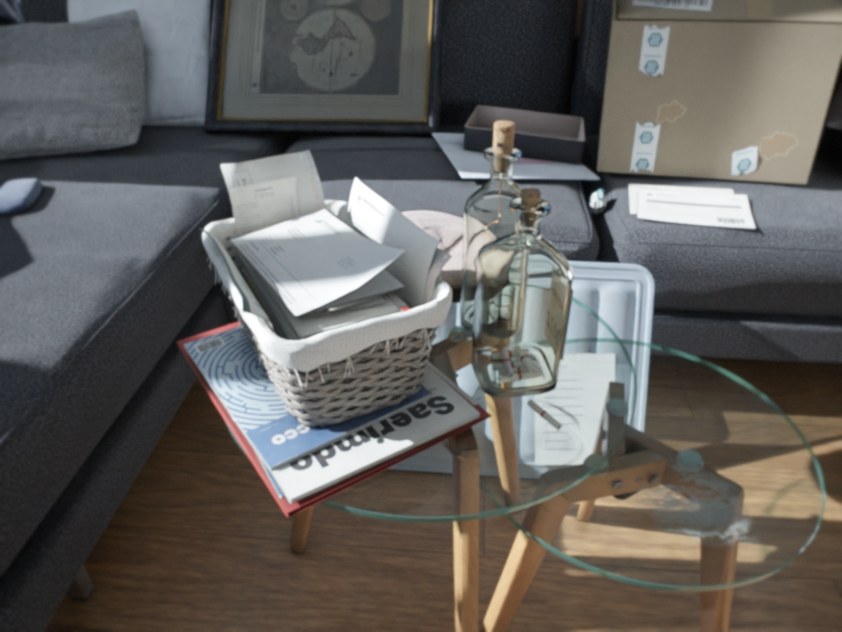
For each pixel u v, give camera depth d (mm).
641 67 1285
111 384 930
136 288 1032
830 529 1110
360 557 1069
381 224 717
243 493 1186
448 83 1768
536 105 1783
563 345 701
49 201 1268
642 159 1374
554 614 980
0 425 751
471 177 1327
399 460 629
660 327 1251
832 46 1180
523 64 1730
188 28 1678
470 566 728
